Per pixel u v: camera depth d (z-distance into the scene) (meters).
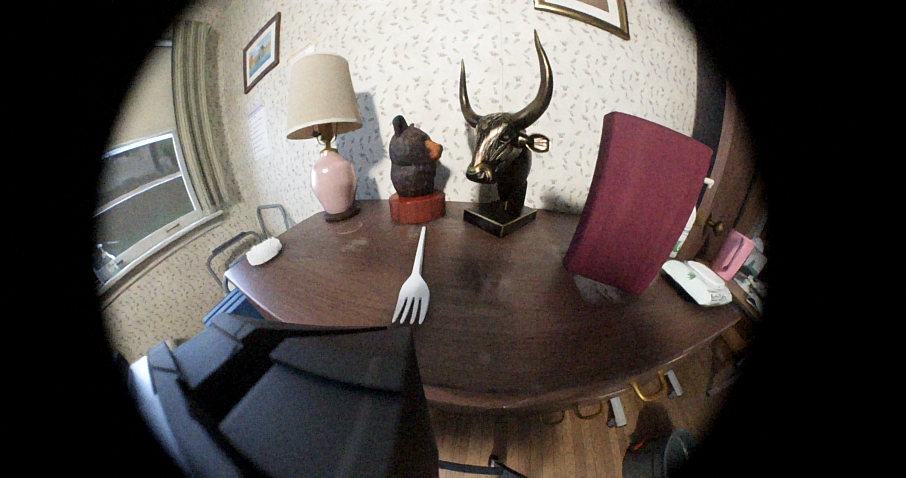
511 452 0.310
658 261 0.098
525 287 0.179
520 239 0.280
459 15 0.198
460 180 0.459
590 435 0.247
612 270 0.147
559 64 0.215
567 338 0.113
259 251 0.218
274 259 0.235
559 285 0.174
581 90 0.232
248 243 0.780
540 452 0.275
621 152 0.096
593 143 0.296
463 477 0.251
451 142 0.407
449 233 0.305
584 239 0.164
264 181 0.621
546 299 0.159
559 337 0.116
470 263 0.226
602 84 0.197
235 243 0.678
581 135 0.298
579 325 0.121
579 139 0.306
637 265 0.120
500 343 0.123
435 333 0.137
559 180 0.384
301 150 0.494
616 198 0.119
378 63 0.306
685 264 0.100
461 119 0.367
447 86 0.325
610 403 0.323
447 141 0.407
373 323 0.145
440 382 0.098
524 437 0.353
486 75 0.288
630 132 0.080
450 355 0.118
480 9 0.177
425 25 0.228
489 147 0.218
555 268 0.204
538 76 0.253
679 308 0.077
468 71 0.291
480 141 0.222
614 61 0.140
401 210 0.331
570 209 0.415
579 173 0.353
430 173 0.331
